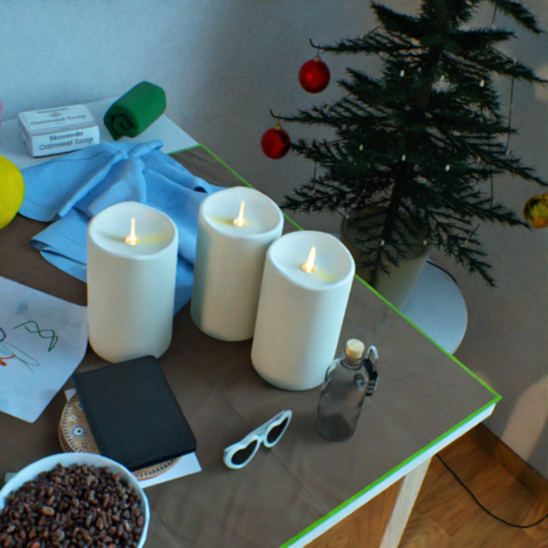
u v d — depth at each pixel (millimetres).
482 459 1727
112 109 1031
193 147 1076
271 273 700
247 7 1256
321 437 722
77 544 547
